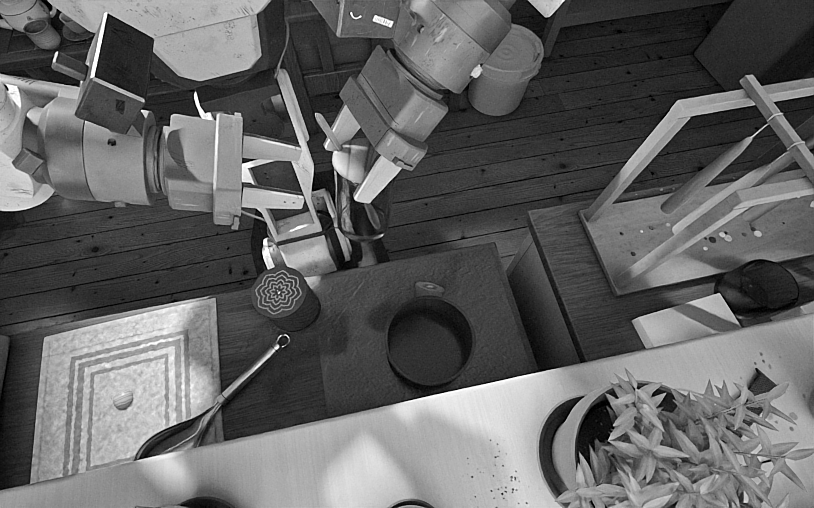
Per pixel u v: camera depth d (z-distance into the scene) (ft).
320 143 5.930
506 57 5.530
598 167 5.741
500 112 6.049
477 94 5.912
